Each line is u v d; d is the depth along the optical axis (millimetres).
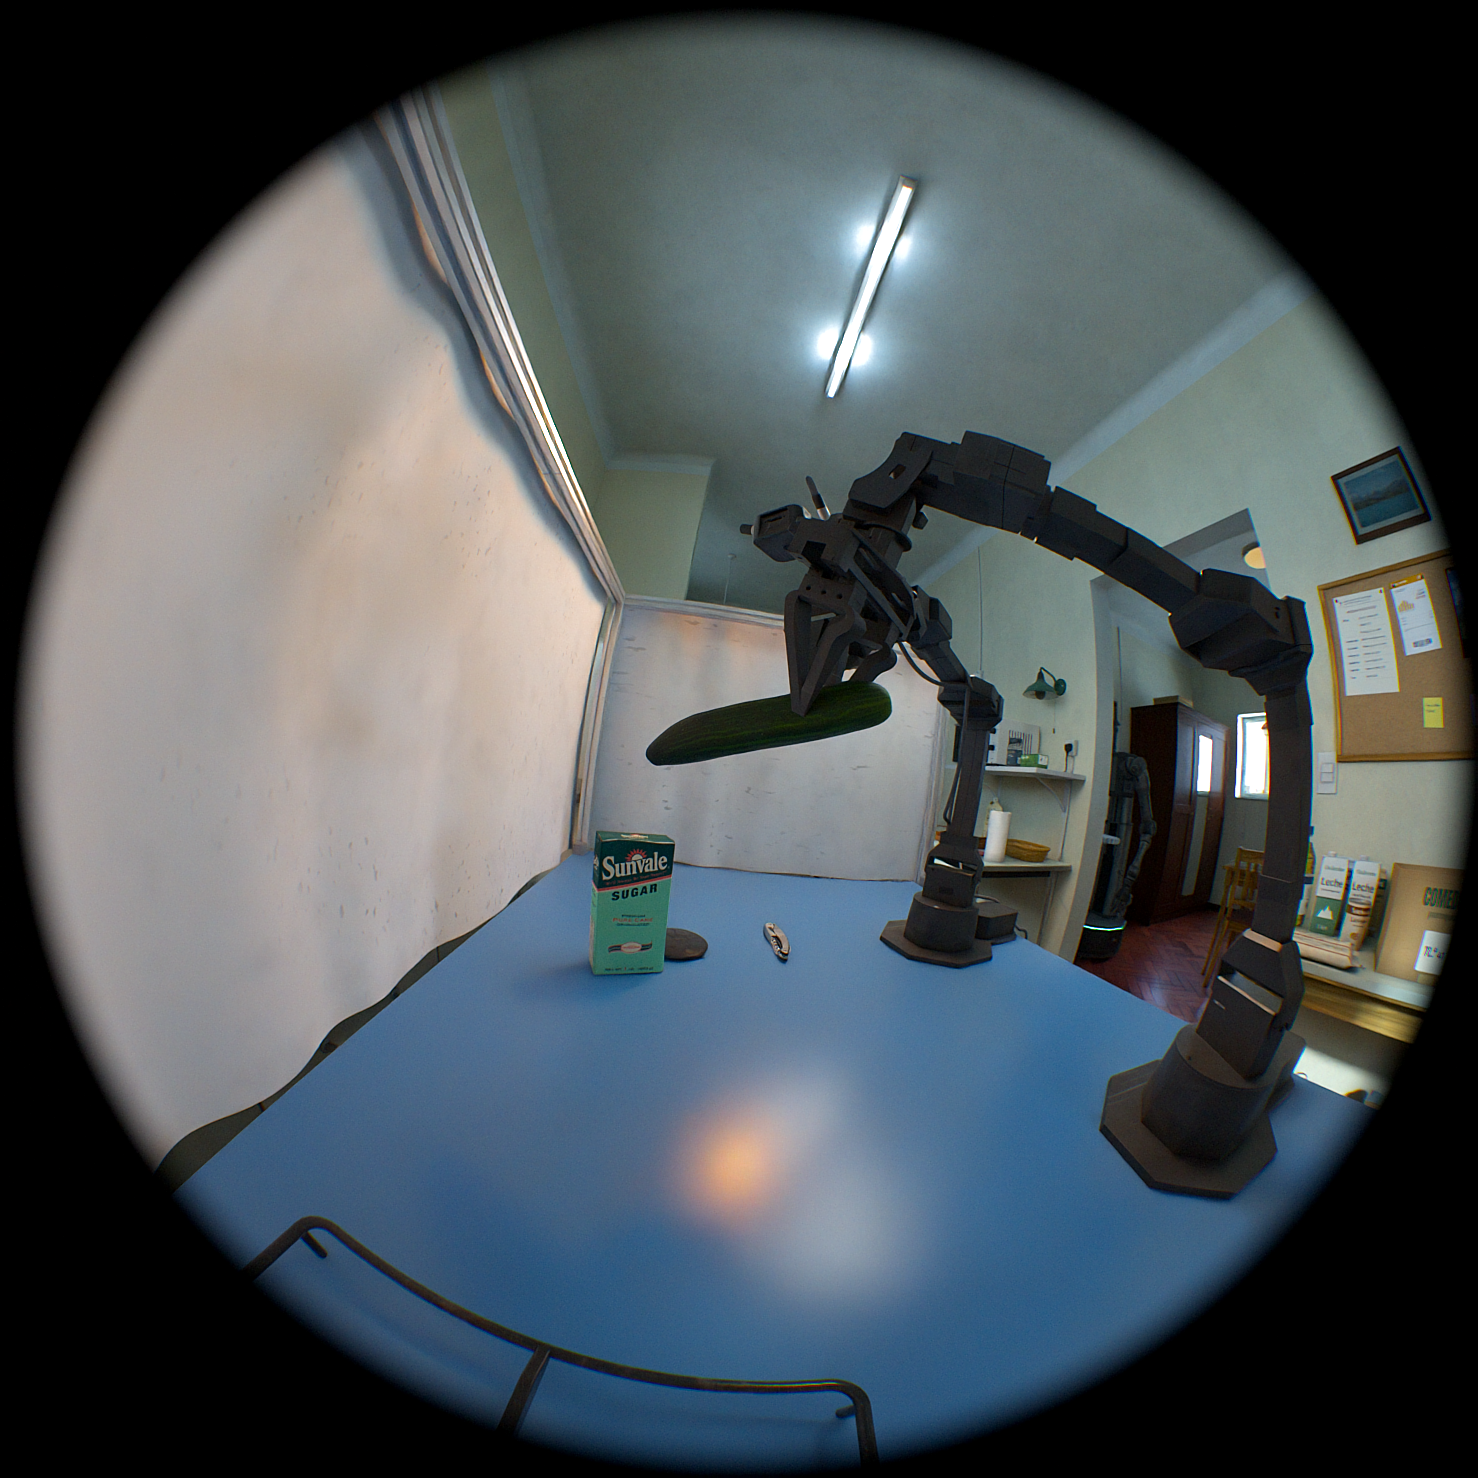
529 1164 153
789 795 1077
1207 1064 119
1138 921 2483
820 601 250
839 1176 181
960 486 230
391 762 297
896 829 1113
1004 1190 139
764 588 4483
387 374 150
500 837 539
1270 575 540
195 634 82
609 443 2181
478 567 395
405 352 153
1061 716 1739
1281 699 137
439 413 234
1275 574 517
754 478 2521
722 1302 79
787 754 1076
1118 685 2977
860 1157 199
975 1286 67
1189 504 840
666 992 429
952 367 1265
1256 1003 106
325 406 117
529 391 303
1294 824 118
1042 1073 265
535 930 509
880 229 654
